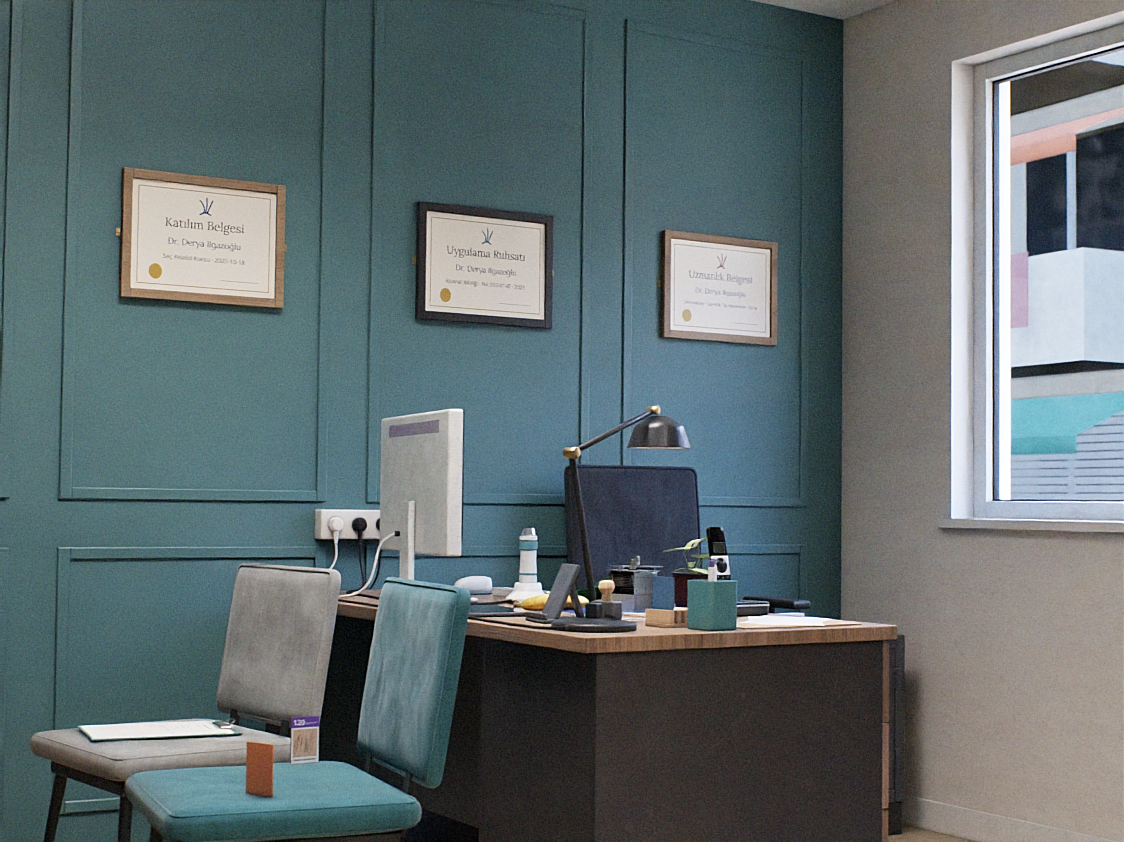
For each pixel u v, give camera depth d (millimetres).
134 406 4275
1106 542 4574
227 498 4391
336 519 4492
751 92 5359
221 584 4382
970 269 5151
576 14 5009
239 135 4445
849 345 5496
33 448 4138
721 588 3204
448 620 2998
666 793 3101
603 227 5045
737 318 5285
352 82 4623
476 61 4832
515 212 4862
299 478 4506
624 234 5078
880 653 3387
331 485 4554
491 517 4812
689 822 3127
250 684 3860
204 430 4371
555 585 3425
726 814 3172
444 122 4771
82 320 4211
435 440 3906
